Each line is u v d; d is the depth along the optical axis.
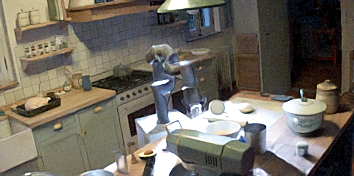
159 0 3.885
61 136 2.940
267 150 1.796
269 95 2.642
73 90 3.541
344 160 2.296
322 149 1.714
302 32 7.252
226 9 5.613
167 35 4.749
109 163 3.390
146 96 3.683
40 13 3.319
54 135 2.885
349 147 2.247
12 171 2.600
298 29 7.008
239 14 5.778
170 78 2.549
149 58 2.313
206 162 1.184
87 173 1.667
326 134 1.870
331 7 8.152
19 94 3.220
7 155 2.527
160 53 2.255
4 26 3.101
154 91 2.559
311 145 1.775
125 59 4.223
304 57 7.384
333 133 1.868
